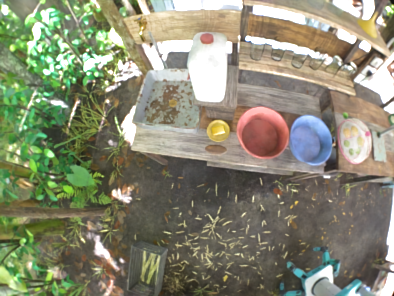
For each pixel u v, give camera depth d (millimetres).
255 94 1117
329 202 1453
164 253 1472
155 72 1151
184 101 1159
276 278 1344
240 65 716
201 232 1596
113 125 2002
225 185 1679
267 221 1530
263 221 1537
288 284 1295
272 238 1476
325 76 649
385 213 1203
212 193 1678
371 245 1150
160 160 1598
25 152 1011
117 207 1765
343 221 1358
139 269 1558
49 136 1987
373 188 1349
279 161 990
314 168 942
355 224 1306
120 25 770
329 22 340
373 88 1641
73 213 1241
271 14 1469
